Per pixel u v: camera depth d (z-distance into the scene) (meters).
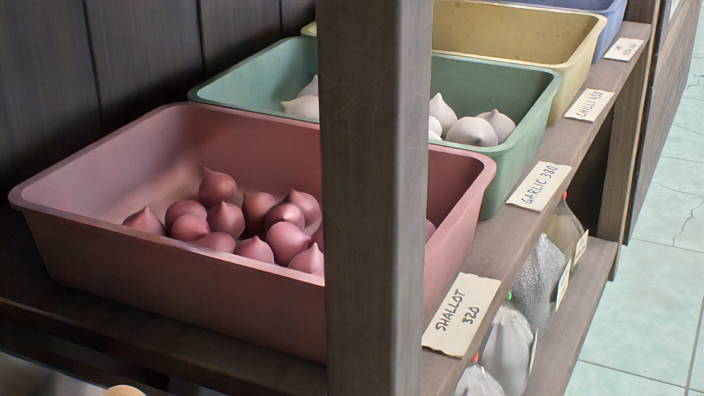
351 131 0.377
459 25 1.082
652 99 1.343
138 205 0.732
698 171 1.826
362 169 0.383
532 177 0.788
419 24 0.364
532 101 0.848
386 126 0.368
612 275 1.440
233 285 0.545
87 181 0.675
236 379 0.546
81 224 0.572
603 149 1.398
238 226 0.680
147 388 0.570
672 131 2.019
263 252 0.627
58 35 0.792
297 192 0.698
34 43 0.767
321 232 0.643
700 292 1.417
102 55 0.853
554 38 1.036
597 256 1.367
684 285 1.436
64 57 0.804
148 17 0.907
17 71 0.755
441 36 1.098
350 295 0.418
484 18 1.065
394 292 0.406
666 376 1.228
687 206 1.686
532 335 1.054
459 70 0.871
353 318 0.424
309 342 0.542
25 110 0.773
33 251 0.683
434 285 0.587
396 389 0.435
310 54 0.940
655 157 1.651
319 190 0.729
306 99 0.846
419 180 0.404
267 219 0.673
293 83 0.948
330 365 0.445
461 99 0.880
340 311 0.426
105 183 0.693
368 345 0.427
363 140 0.376
